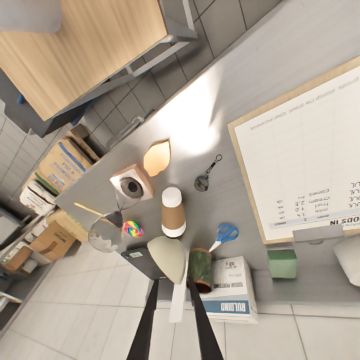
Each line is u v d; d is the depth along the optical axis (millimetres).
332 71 184
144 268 629
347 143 224
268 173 278
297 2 161
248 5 760
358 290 345
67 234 1622
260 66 197
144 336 113
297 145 240
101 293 930
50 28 297
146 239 520
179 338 517
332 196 279
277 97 211
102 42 313
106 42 311
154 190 370
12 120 1213
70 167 1314
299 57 184
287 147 245
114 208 451
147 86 1072
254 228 379
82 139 1332
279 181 283
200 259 454
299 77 195
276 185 290
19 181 2112
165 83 1038
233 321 417
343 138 221
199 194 349
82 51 330
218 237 419
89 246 1534
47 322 1088
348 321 338
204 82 219
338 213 298
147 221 456
